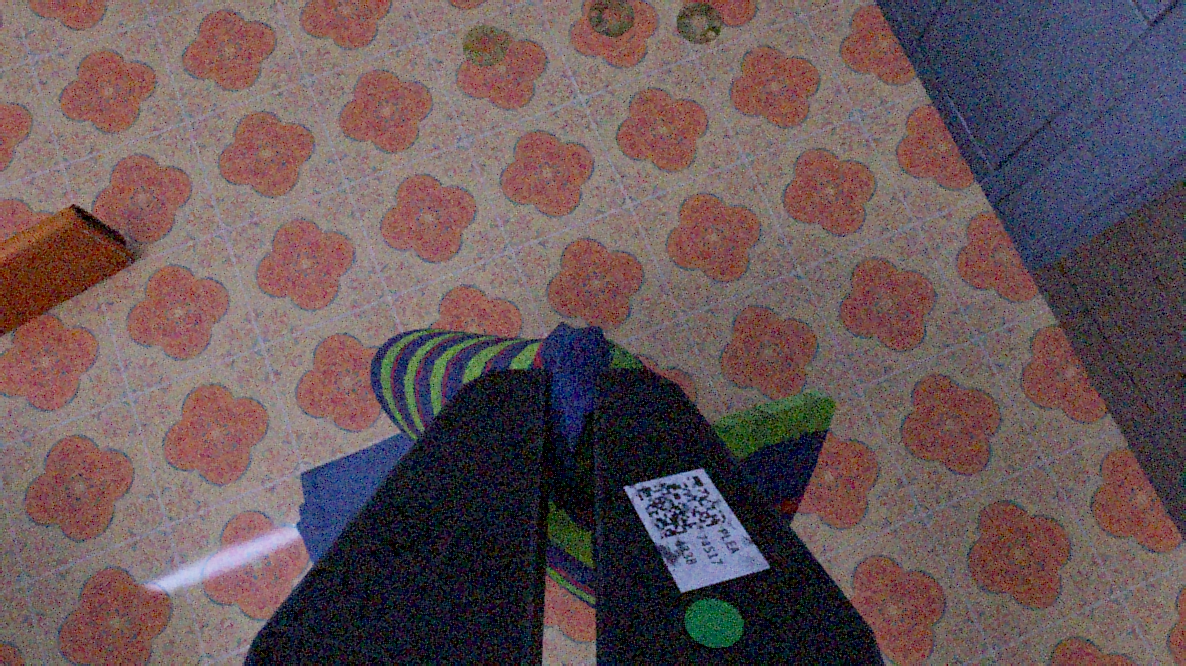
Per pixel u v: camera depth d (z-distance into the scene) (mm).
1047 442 560
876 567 540
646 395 144
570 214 597
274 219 595
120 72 622
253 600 533
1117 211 842
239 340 574
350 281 584
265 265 587
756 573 111
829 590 109
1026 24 769
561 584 246
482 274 586
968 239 594
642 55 628
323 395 565
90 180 601
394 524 118
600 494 123
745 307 581
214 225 594
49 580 535
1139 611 534
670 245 592
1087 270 1406
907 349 575
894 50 630
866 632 103
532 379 147
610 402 142
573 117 616
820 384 568
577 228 595
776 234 594
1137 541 545
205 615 531
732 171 606
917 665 526
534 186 602
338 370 569
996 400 567
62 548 540
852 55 629
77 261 550
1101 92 733
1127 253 1414
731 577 110
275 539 542
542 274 586
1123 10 667
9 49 626
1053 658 527
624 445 132
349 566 112
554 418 143
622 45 630
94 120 613
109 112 614
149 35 630
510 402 142
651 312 580
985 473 555
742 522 119
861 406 565
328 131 612
